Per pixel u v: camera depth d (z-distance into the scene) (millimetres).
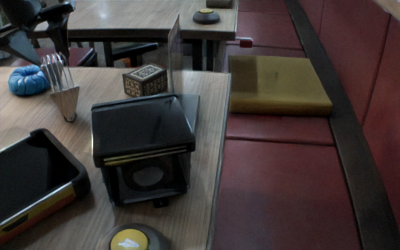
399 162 603
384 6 463
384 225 677
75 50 1461
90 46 2348
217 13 951
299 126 990
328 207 729
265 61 1247
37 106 589
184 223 378
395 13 424
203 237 361
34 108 583
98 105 401
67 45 524
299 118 1025
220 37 903
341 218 700
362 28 850
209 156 474
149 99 414
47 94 624
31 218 355
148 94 596
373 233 662
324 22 1291
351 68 949
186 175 413
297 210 727
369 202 738
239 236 675
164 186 416
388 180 647
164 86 623
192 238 360
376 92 750
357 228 689
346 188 778
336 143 930
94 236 360
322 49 1461
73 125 538
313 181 801
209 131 521
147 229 338
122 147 336
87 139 507
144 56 2461
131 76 588
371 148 763
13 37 490
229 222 707
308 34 1662
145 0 1179
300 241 658
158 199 401
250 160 870
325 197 755
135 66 2062
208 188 423
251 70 1184
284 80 1123
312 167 842
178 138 347
